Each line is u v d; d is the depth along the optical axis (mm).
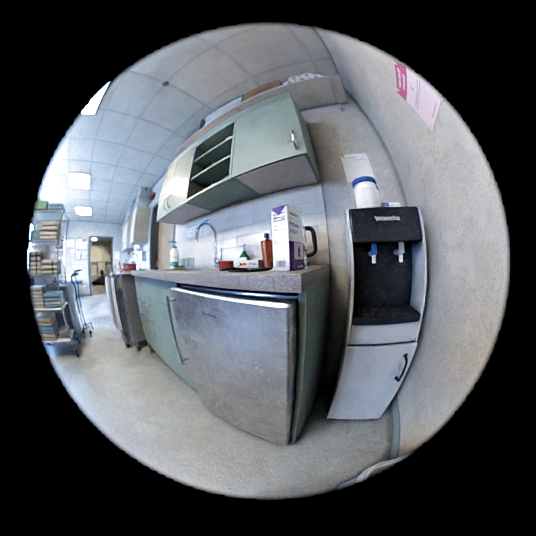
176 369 739
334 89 534
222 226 1237
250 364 369
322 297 570
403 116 228
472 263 126
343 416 417
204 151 1103
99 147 604
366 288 555
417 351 395
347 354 458
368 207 470
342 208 804
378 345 412
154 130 995
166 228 2566
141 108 533
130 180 1810
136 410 307
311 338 398
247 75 585
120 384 449
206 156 974
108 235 3317
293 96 698
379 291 526
